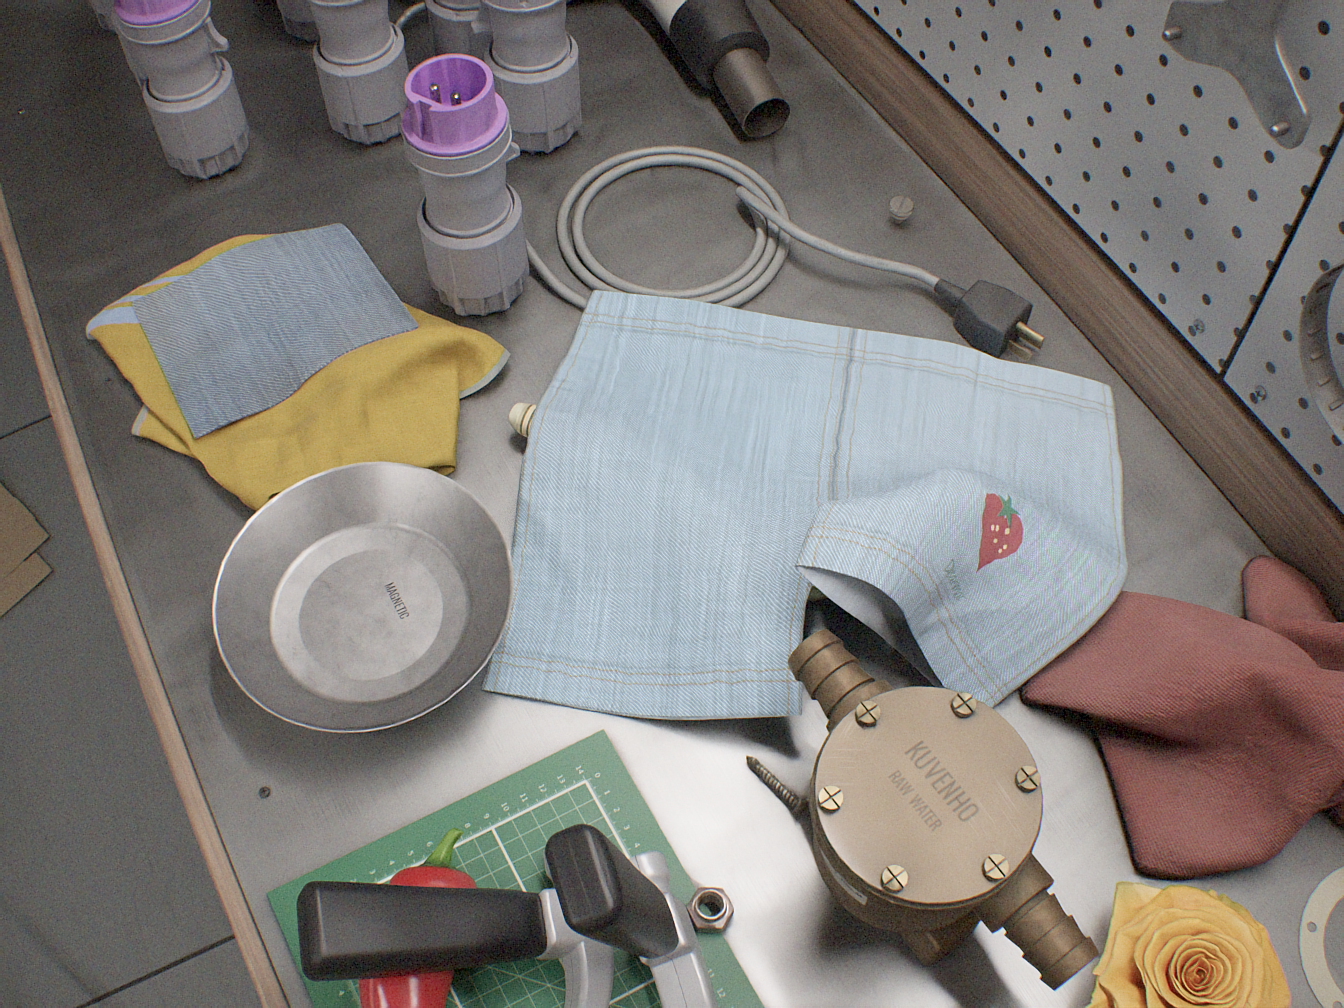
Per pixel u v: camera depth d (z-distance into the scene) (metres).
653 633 0.680
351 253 0.830
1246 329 0.672
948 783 0.528
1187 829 0.612
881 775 0.530
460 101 0.685
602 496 0.713
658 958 0.571
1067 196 0.752
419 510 0.709
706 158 0.878
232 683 0.679
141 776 1.597
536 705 0.672
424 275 0.829
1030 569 0.644
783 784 0.648
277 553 0.696
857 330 0.798
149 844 1.549
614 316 0.799
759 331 0.797
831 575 0.598
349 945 0.532
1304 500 0.672
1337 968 0.588
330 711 0.646
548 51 0.816
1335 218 0.572
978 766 0.532
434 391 0.767
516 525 0.721
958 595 0.635
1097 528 0.707
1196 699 0.605
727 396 0.772
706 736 0.662
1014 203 0.807
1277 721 0.592
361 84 0.839
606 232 0.846
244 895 0.620
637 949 0.531
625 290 0.814
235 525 0.731
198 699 0.674
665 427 0.744
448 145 0.690
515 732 0.664
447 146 0.690
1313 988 0.583
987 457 0.746
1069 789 0.643
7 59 0.965
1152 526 0.725
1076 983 0.591
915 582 0.612
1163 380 0.745
